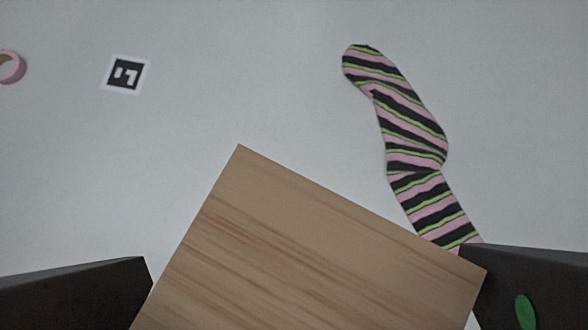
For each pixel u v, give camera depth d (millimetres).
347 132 485
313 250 88
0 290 59
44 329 68
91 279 82
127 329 96
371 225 88
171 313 85
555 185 459
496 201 456
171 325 85
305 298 85
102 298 86
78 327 77
